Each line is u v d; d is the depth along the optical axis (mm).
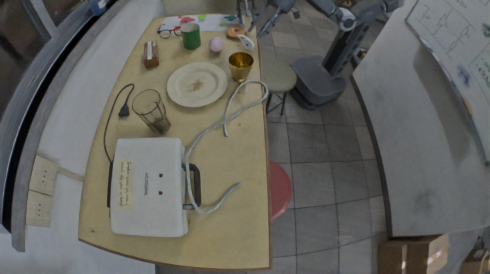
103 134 483
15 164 168
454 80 542
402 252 728
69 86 343
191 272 884
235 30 734
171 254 358
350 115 1530
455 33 444
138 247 353
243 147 506
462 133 514
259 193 452
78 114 395
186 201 426
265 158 497
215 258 367
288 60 1779
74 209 343
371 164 1316
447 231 489
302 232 1057
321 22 2318
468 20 309
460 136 529
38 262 142
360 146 1387
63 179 320
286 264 951
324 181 1231
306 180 1227
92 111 464
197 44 668
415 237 788
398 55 1017
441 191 627
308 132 1406
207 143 503
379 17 2775
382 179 1229
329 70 1337
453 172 559
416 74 867
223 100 573
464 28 362
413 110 931
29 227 160
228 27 768
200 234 392
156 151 388
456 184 520
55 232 242
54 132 297
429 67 736
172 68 625
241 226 410
